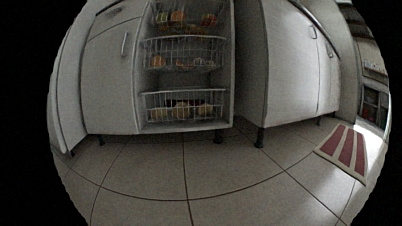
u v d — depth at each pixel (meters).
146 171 0.286
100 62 0.213
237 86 0.565
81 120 0.235
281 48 0.325
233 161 0.389
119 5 0.131
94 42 0.151
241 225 0.142
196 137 0.571
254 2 0.282
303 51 0.365
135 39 0.258
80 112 0.227
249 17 0.354
